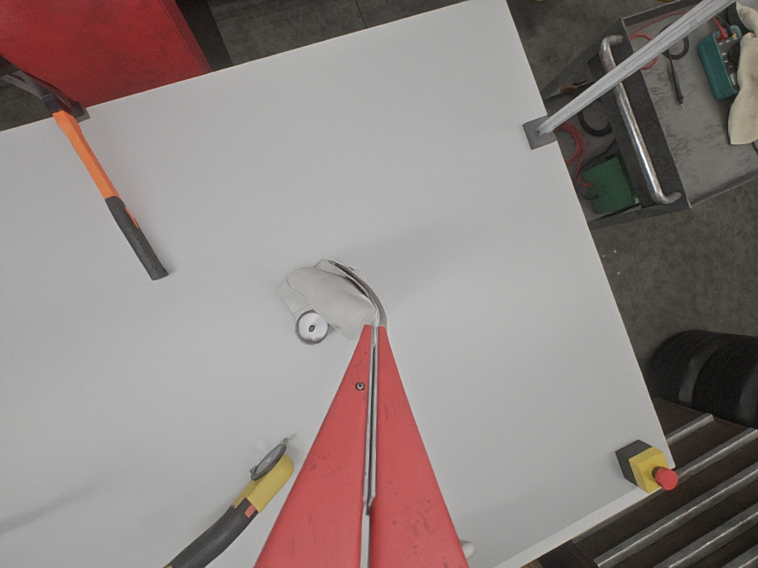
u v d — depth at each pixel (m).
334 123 0.620
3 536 0.533
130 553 0.558
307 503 0.086
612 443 0.689
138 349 0.566
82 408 0.552
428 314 0.639
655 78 0.798
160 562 0.564
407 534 0.083
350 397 0.116
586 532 1.078
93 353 0.556
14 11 0.460
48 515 0.542
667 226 1.745
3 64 1.326
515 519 0.656
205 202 0.585
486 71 0.665
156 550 0.564
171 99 0.581
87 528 0.550
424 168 0.643
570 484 0.674
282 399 0.597
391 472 0.096
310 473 0.093
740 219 1.811
